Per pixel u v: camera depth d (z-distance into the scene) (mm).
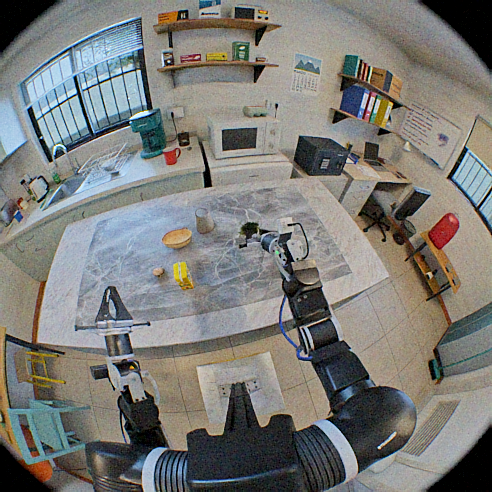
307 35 578
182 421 787
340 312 1294
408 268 1527
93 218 817
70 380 777
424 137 999
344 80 916
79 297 536
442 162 897
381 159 1586
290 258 403
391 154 1561
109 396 803
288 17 439
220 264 656
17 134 385
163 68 607
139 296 567
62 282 567
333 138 1513
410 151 1212
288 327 1243
